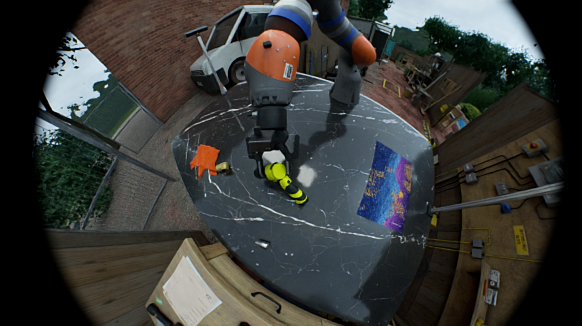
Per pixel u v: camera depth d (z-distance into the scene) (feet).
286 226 1.257
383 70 11.631
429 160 1.603
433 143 3.765
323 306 0.691
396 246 0.992
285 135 0.882
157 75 3.805
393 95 7.438
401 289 0.624
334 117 2.034
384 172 1.530
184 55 4.780
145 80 3.106
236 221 1.259
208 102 7.070
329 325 0.582
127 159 1.427
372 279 0.817
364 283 0.807
